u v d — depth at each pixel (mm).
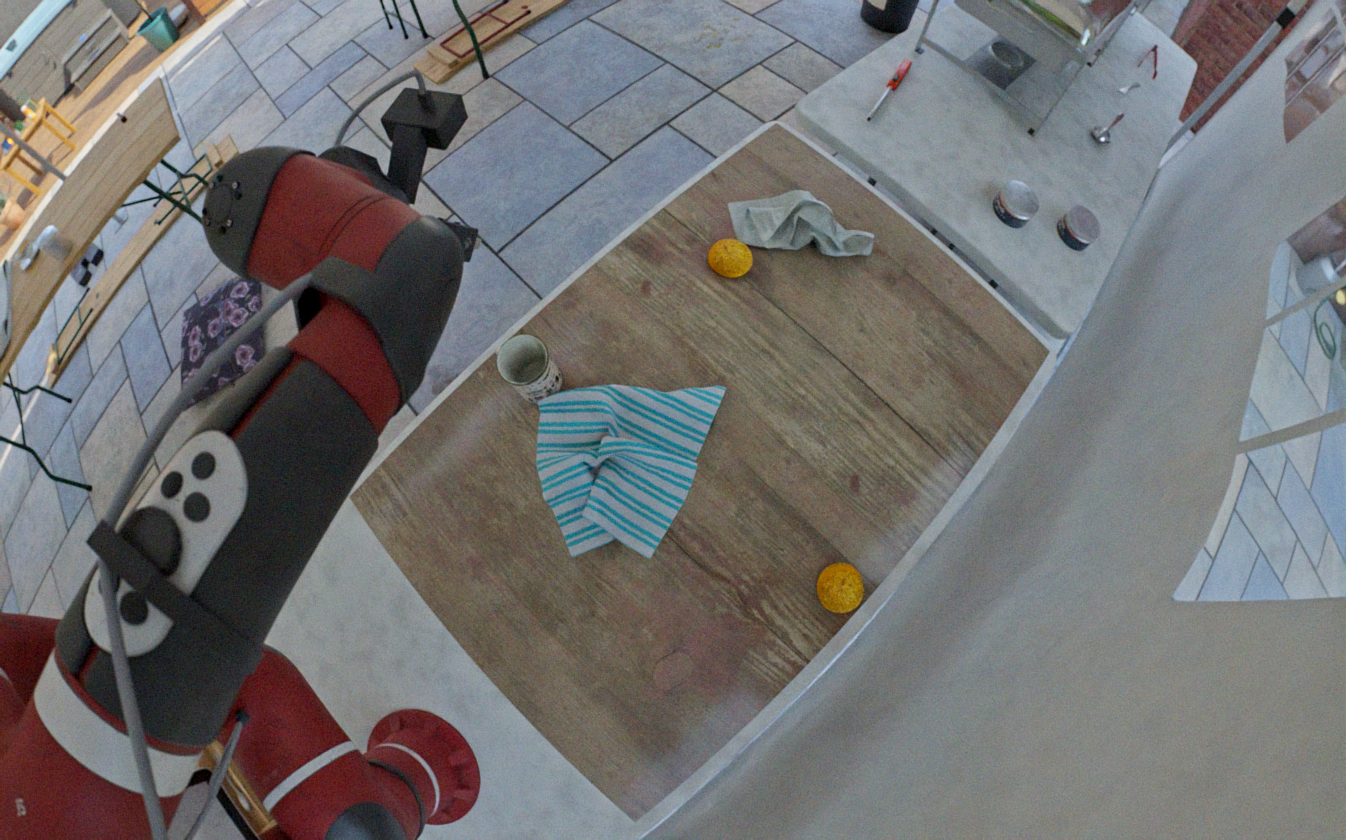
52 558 1478
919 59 1091
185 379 1590
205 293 1815
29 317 983
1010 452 1387
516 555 801
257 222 243
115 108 2379
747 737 723
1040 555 863
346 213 252
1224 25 1445
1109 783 342
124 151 1148
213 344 1596
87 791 95
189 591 153
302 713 431
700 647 762
